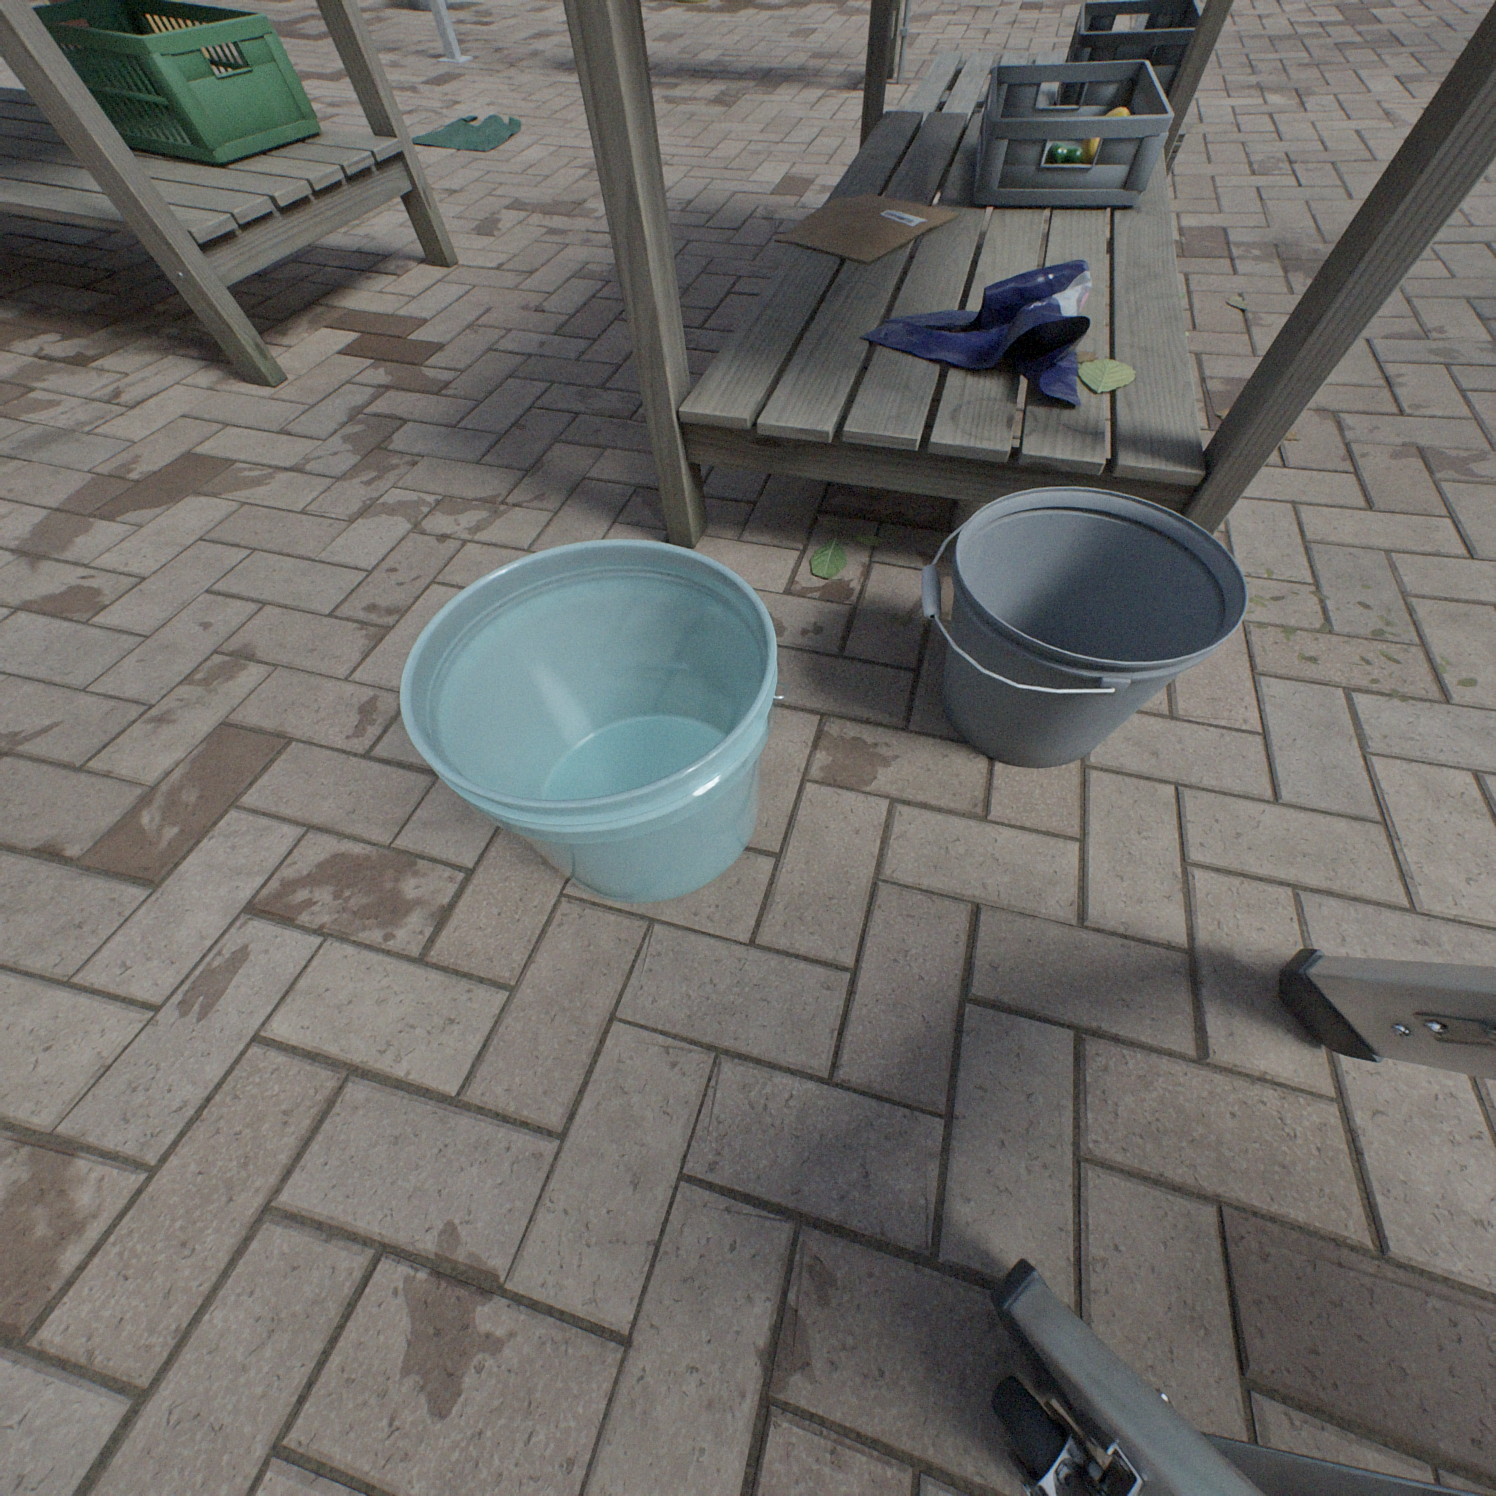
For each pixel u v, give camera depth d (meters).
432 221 1.660
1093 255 1.099
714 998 0.637
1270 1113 0.572
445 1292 0.513
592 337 1.500
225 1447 0.475
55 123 1.063
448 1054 0.614
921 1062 0.599
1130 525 0.718
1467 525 1.029
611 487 1.146
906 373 0.882
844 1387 0.478
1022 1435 0.419
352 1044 0.620
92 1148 0.582
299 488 1.163
